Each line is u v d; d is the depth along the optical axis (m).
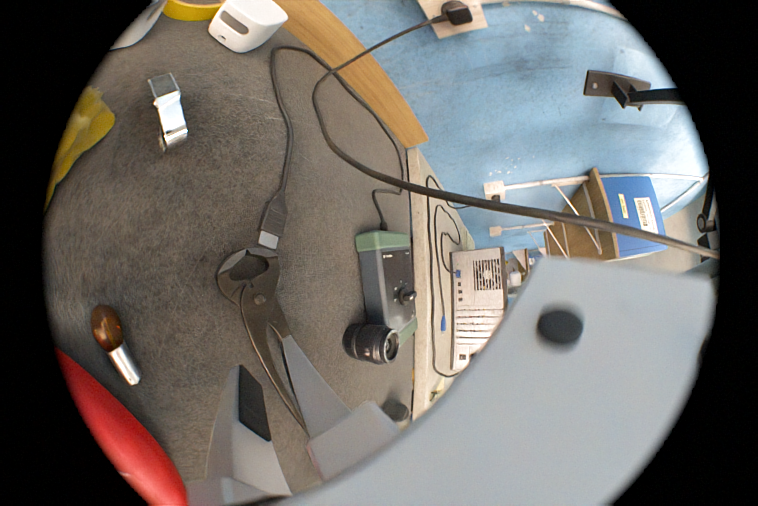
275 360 0.132
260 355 0.113
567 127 0.285
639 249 0.278
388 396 0.265
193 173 0.089
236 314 0.113
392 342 0.199
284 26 0.130
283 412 0.124
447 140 0.434
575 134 0.294
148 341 0.055
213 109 0.093
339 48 0.187
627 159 0.261
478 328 0.517
